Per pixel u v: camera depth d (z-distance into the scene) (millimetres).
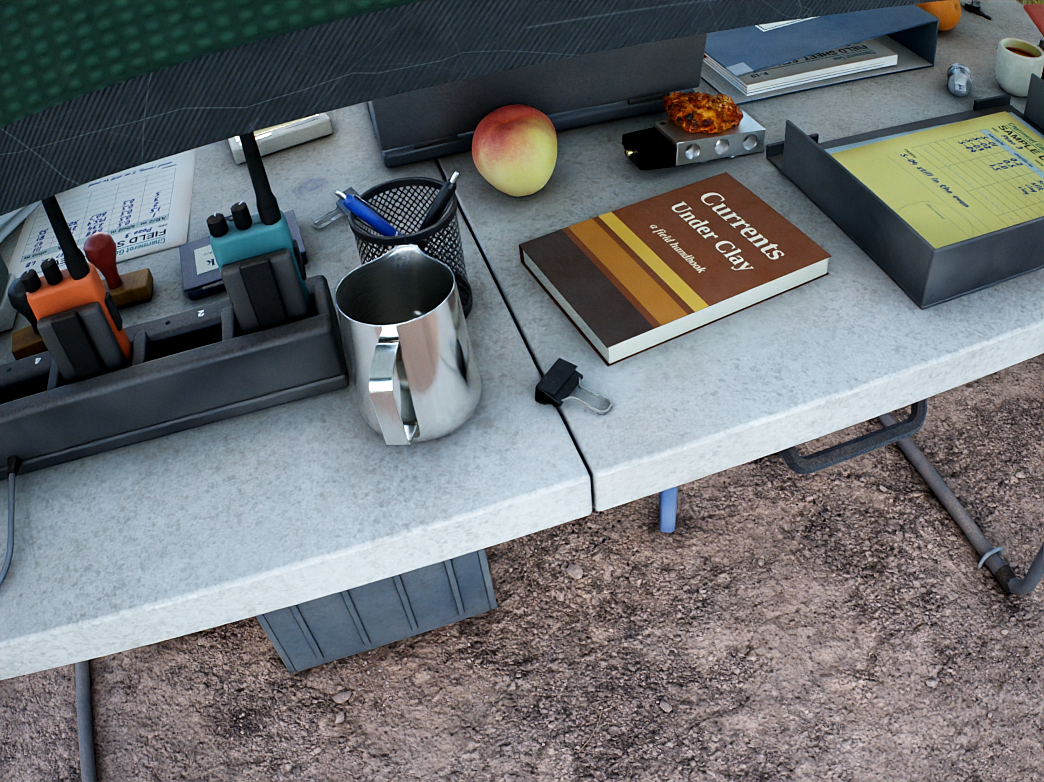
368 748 1225
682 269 713
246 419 664
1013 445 1497
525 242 758
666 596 1366
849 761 1136
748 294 693
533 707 1254
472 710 1258
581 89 878
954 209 765
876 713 1182
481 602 1333
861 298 698
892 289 703
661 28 304
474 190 858
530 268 758
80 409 615
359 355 582
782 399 629
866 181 806
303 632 1237
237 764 1214
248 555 573
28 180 272
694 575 1388
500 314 723
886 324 674
